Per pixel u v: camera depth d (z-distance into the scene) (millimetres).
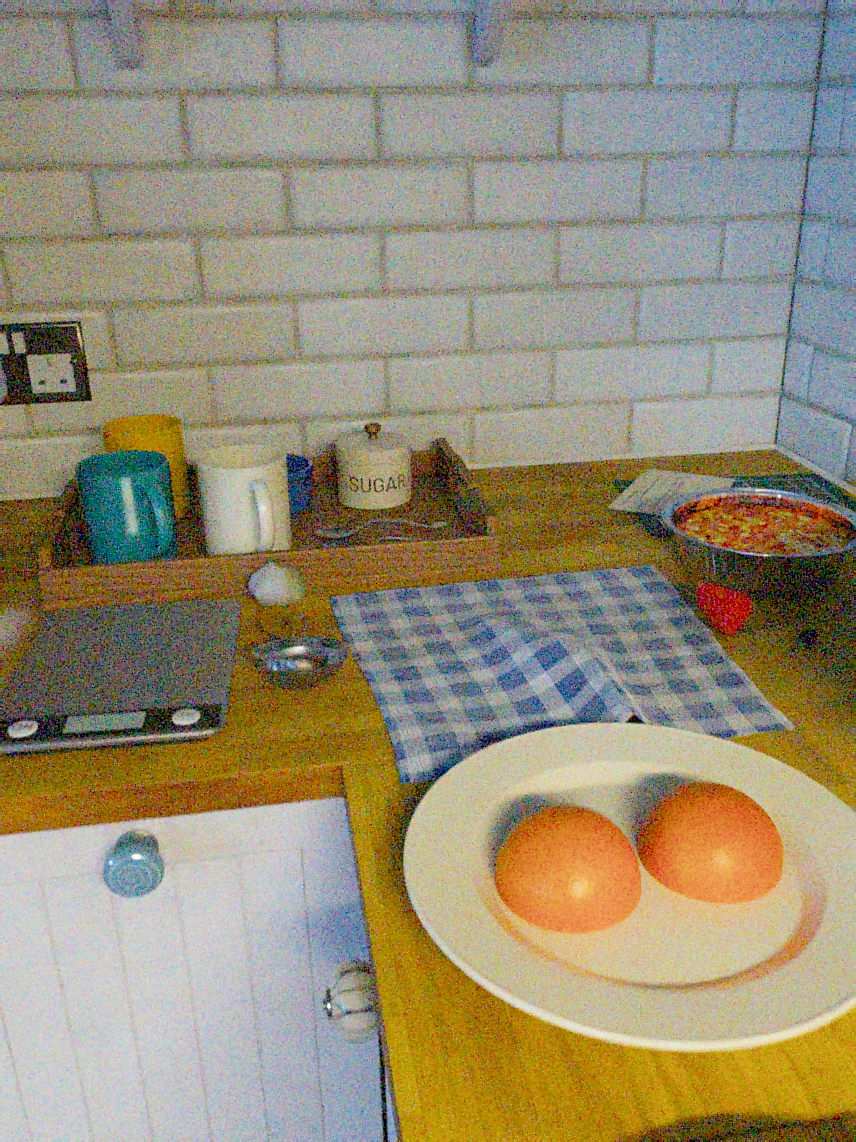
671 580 908
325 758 655
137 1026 728
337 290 1127
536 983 451
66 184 1041
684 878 516
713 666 753
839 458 1148
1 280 1067
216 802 645
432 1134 406
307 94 1049
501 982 449
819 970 456
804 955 467
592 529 1030
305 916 716
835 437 1153
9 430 1123
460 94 1073
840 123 1101
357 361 1161
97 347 1105
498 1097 421
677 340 1218
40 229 1053
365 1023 529
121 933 695
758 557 855
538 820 521
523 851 509
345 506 1082
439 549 911
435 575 920
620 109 1104
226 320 1118
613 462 1240
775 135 1142
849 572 918
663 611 843
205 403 1148
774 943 486
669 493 1118
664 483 1151
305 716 703
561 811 526
